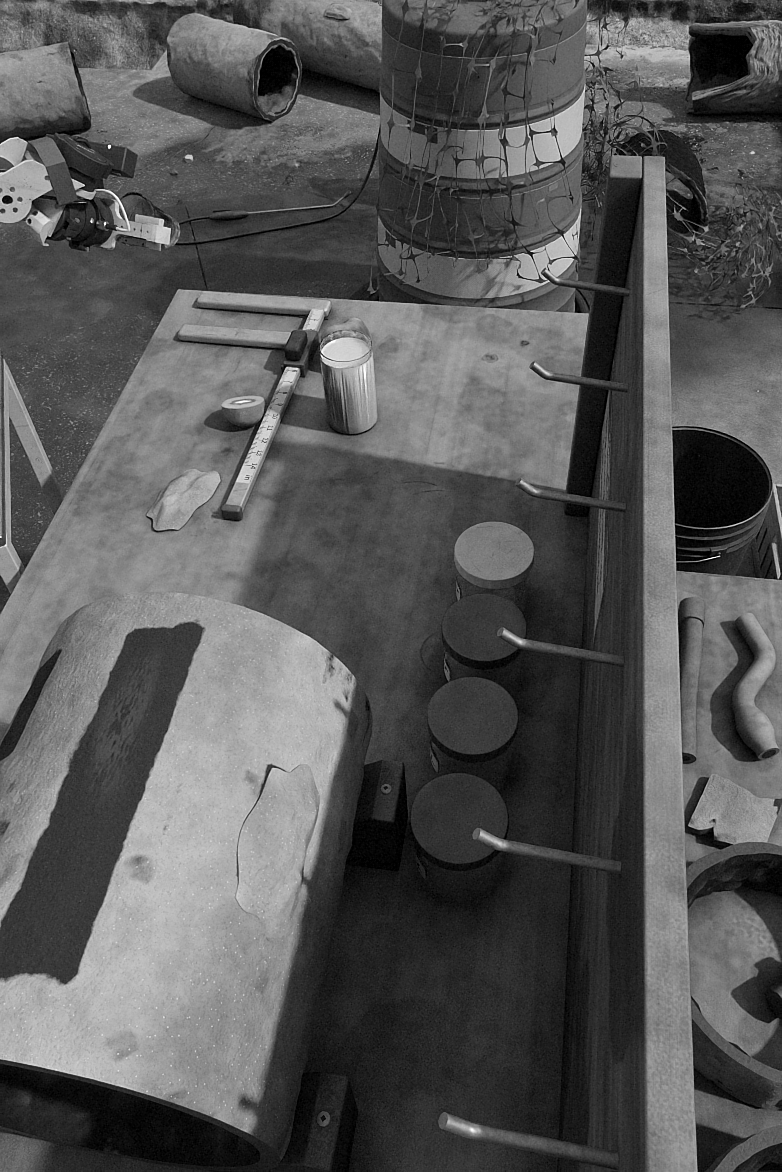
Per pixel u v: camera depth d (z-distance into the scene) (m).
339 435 1.316
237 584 1.149
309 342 1.419
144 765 0.639
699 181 3.170
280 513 1.223
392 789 0.847
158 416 1.359
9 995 0.543
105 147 1.200
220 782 0.645
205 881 0.609
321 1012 0.828
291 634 0.738
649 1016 0.403
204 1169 0.717
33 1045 0.528
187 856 0.609
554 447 1.282
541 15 2.044
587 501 0.704
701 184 3.173
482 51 2.080
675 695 0.505
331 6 3.812
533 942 0.859
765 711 1.497
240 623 0.723
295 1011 0.630
